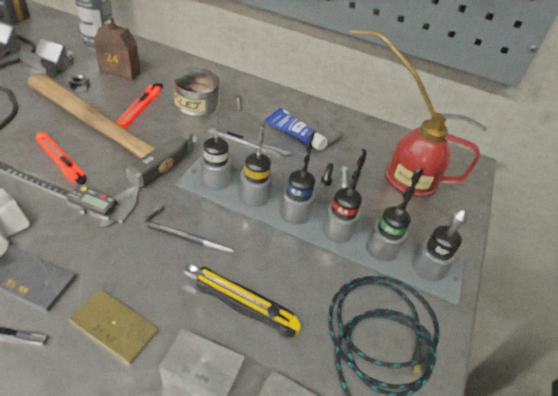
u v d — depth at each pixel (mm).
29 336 446
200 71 762
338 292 521
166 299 498
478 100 703
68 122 695
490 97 692
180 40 885
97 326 461
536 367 1045
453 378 465
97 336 453
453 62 651
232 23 809
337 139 726
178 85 756
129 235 555
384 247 539
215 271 531
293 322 475
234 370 420
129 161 647
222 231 574
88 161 639
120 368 439
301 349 473
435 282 544
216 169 587
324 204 626
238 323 487
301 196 553
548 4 552
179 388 432
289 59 806
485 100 698
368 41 721
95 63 820
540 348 998
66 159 624
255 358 461
